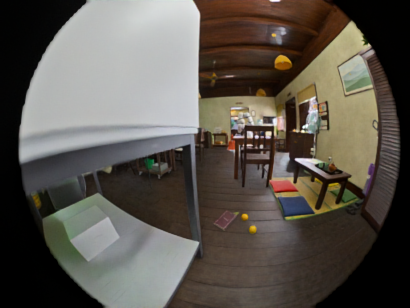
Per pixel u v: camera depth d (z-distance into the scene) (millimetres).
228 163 3031
